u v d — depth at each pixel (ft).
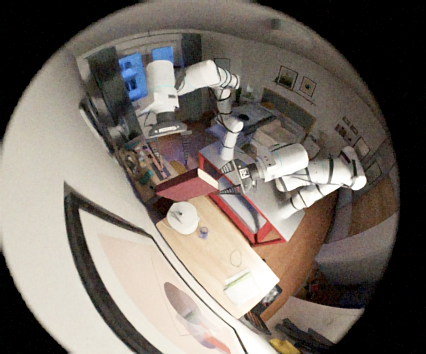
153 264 1.194
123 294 0.460
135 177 3.928
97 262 0.468
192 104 7.788
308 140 6.657
